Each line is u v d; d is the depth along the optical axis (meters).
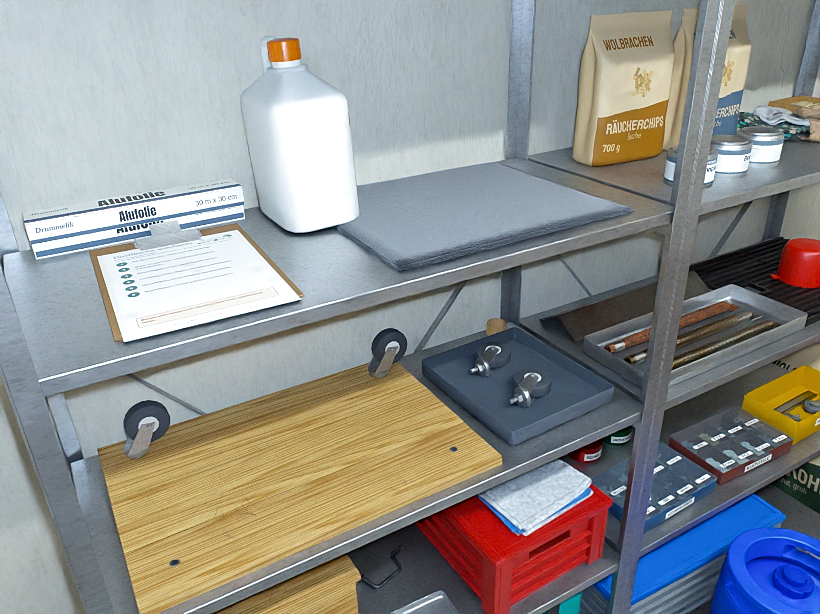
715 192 1.179
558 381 1.376
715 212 1.906
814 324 1.561
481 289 1.569
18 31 0.943
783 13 1.730
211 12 1.057
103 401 1.211
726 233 1.954
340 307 0.844
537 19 1.364
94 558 0.796
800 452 1.766
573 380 1.377
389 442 1.191
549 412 1.281
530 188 1.212
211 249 0.999
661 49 1.300
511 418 1.268
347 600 1.245
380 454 1.162
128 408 1.240
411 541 1.533
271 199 1.071
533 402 1.312
